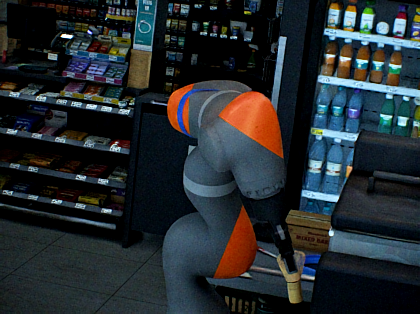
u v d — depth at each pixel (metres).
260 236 3.678
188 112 2.253
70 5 8.795
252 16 8.466
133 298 5.270
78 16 8.405
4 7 9.073
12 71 6.312
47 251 5.835
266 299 3.423
